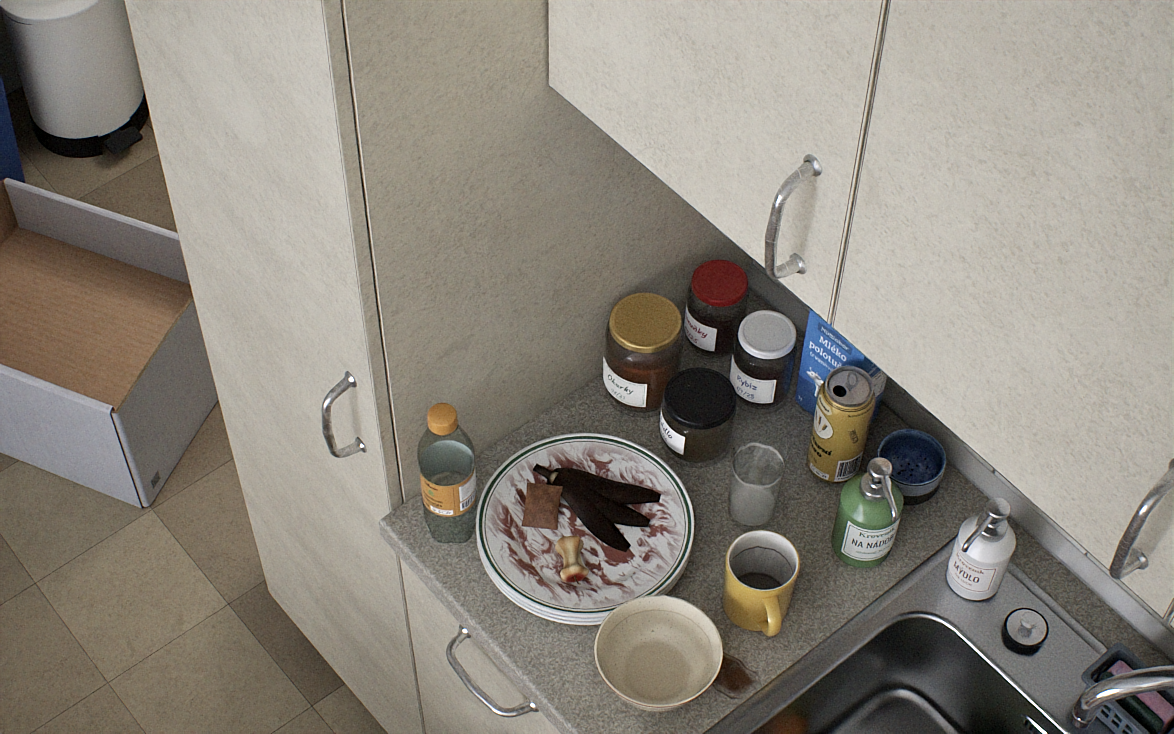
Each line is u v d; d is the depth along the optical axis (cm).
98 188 370.6
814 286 162.3
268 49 169.7
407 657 248.8
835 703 212.7
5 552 317.1
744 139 158.7
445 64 169.8
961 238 141.0
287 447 240.5
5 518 321.5
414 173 177.6
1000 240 137.2
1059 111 124.0
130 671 303.1
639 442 223.1
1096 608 208.8
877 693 220.1
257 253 206.0
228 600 311.9
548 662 204.7
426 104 171.9
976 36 126.8
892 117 139.9
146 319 349.0
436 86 171.1
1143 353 130.2
